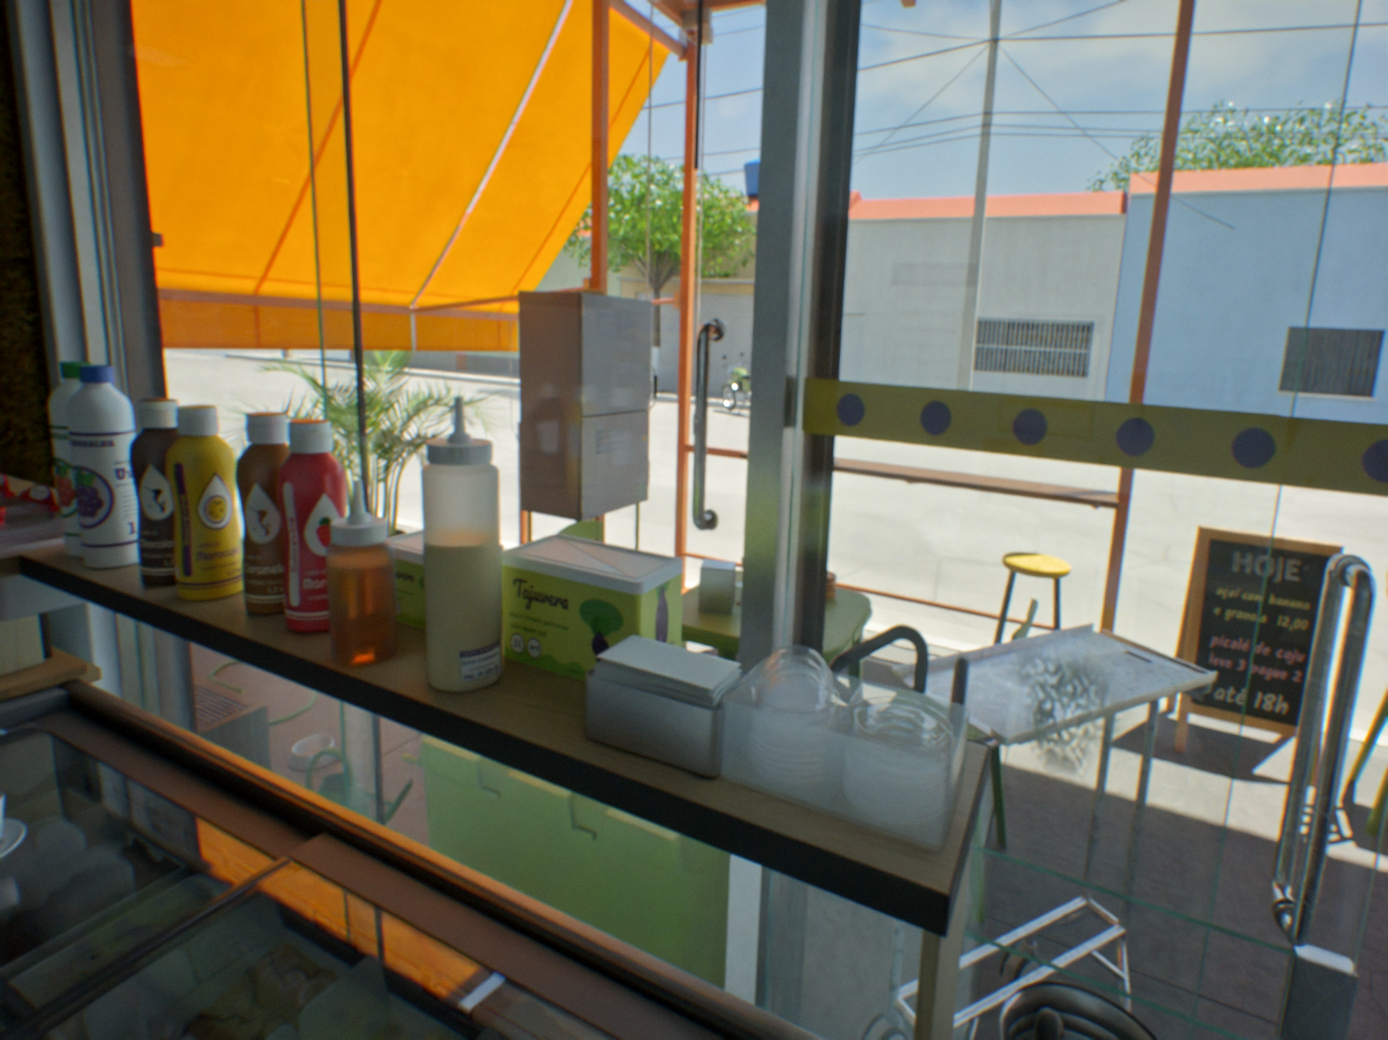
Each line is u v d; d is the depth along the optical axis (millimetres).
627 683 741
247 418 1006
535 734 769
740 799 679
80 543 1222
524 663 929
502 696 843
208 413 1053
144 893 1240
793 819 655
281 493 954
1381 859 2830
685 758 714
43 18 1860
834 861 613
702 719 700
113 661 2148
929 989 604
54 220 1922
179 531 1054
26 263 1957
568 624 886
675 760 720
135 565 1202
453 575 820
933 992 603
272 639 958
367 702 862
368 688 858
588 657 880
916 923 588
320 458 968
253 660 956
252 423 999
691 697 711
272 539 1021
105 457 1154
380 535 895
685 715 707
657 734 724
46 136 1889
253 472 998
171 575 1118
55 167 1912
